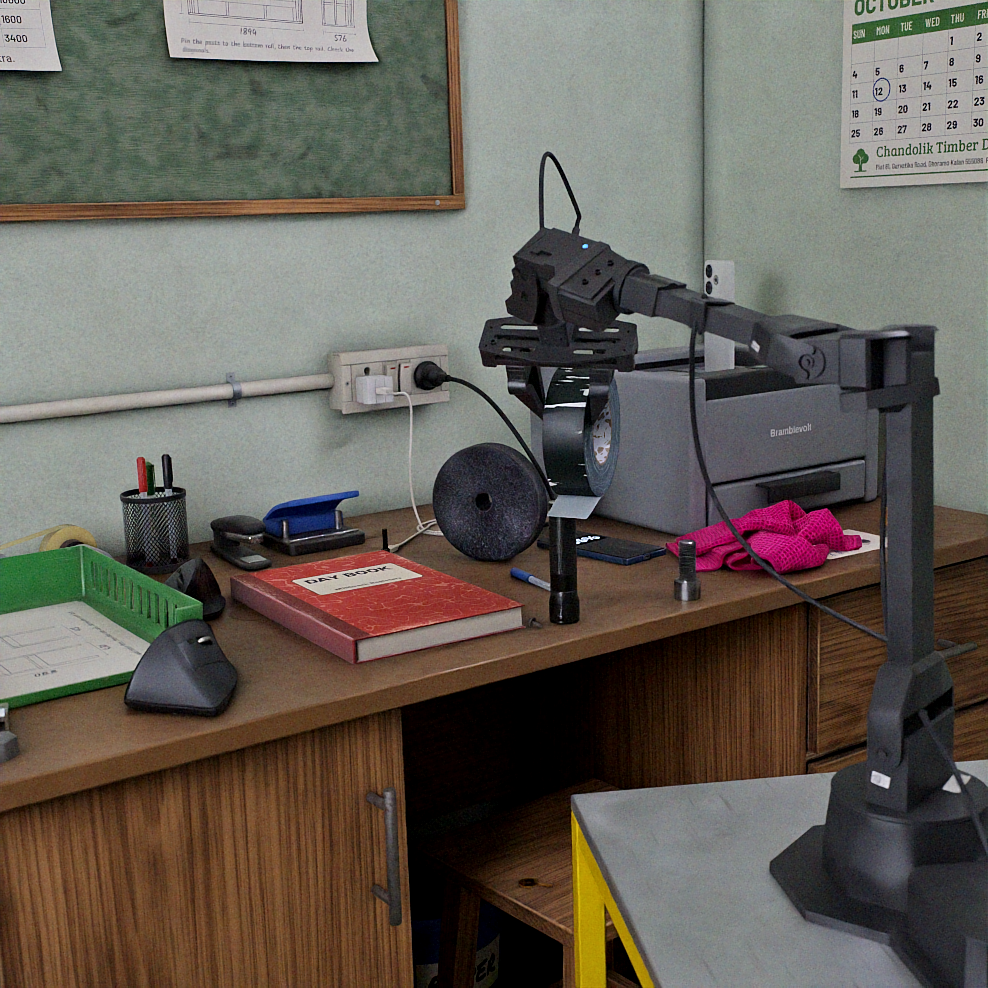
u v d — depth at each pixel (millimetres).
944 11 1958
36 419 1807
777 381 1924
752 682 1800
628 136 2298
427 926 1875
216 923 1295
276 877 1324
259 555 1829
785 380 1932
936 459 2089
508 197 2179
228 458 1968
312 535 1903
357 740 1355
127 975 1251
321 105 1959
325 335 2028
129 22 1792
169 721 1257
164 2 1813
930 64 1987
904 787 1090
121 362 1860
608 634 1484
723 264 2084
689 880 1169
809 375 1078
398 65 2019
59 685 1350
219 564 1827
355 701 1314
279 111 1925
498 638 1469
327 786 1342
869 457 2052
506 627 1493
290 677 1366
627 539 1889
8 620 1579
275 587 1601
